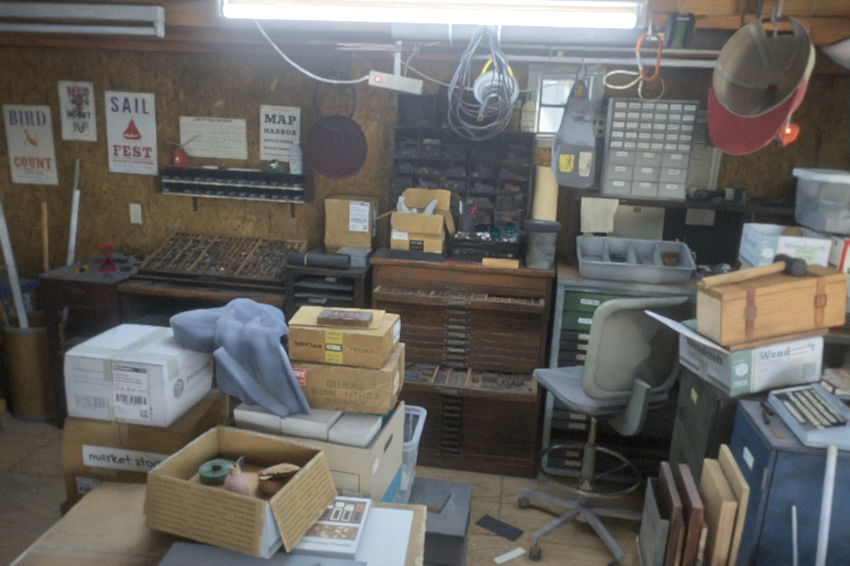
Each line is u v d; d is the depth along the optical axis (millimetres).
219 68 3658
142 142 3834
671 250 3244
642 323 2430
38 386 3738
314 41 3153
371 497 1695
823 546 1699
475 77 3464
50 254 4114
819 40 2297
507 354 3258
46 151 3941
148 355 1748
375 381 1725
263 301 3297
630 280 3078
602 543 2917
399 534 1510
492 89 1946
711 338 2048
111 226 4002
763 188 3387
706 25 2338
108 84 3779
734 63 1322
